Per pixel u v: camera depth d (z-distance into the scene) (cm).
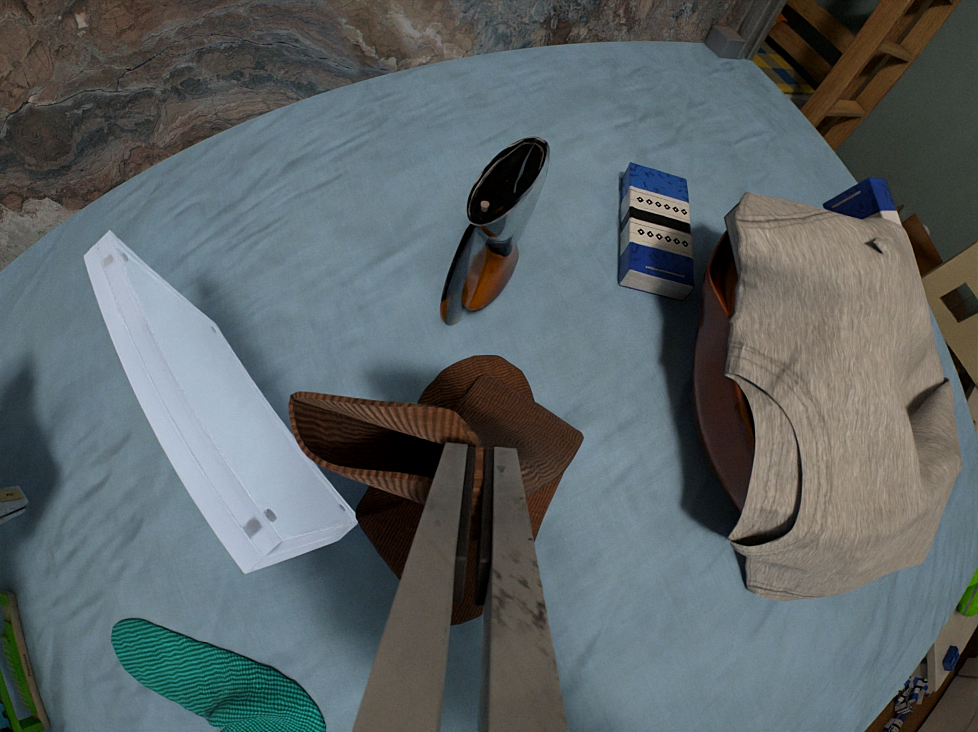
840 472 16.3
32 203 24.9
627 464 26.6
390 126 34.1
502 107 35.8
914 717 70.5
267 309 28.1
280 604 22.3
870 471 15.7
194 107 29.2
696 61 42.6
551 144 34.6
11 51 12.0
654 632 23.2
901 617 23.0
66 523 21.5
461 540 7.0
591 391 28.0
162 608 20.9
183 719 18.3
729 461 21.1
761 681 21.9
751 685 21.8
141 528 22.5
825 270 16.2
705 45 44.6
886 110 82.1
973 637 79.8
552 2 34.2
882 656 21.9
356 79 35.7
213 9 21.8
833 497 16.3
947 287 57.1
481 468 9.0
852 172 107.4
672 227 29.7
